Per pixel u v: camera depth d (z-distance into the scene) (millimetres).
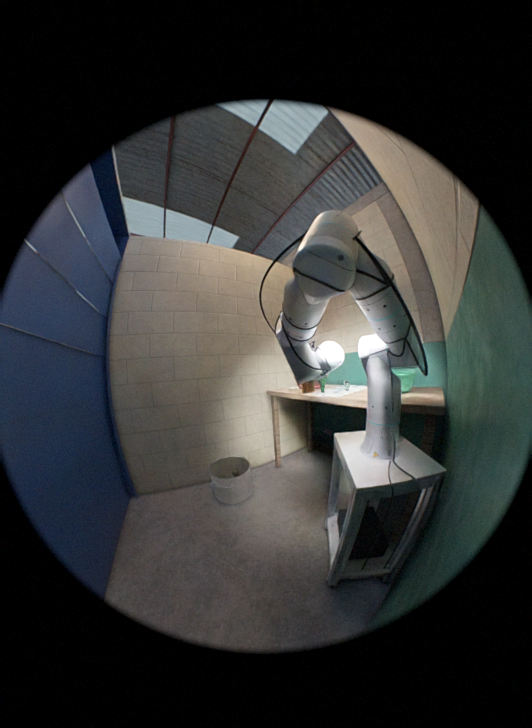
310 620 199
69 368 445
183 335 1192
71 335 444
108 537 391
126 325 935
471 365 164
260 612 247
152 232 1937
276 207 1577
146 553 441
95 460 562
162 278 1063
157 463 1036
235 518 829
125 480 860
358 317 1214
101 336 767
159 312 1076
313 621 193
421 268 664
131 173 783
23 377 190
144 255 948
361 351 465
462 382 243
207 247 1257
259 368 1569
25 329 185
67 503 259
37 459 198
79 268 397
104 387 821
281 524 766
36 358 246
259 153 816
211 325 1319
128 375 956
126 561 352
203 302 1273
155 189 1129
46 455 241
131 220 1557
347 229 164
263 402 1587
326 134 515
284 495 1058
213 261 1301
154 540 542
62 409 380
